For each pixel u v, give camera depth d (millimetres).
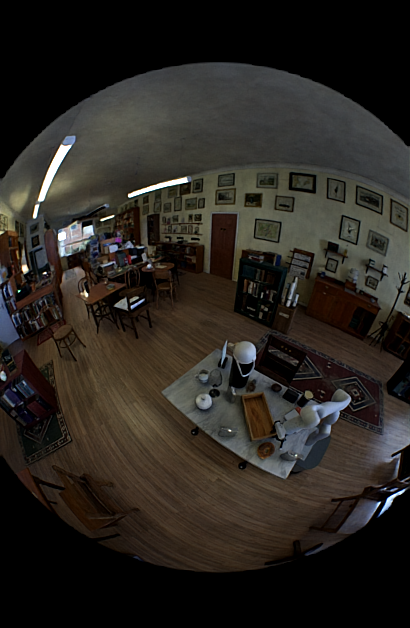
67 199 2863
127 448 1021
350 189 1740
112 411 1327
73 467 572
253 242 3898
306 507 485
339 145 805
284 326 2659
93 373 1697
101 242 3225
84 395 1382
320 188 2188
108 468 763
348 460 795
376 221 1695
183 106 604
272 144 1567
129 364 1948
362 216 1883
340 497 424
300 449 621
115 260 3289
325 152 1213
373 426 1022
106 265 2732
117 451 959
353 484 490
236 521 489
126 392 1579
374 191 1347
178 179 2064
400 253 1549
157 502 605
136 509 459
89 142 714
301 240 3095
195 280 4708
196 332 2651
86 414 1185
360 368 1934
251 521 475
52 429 800
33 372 887
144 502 570
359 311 2742
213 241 4685
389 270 1912
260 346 2426
